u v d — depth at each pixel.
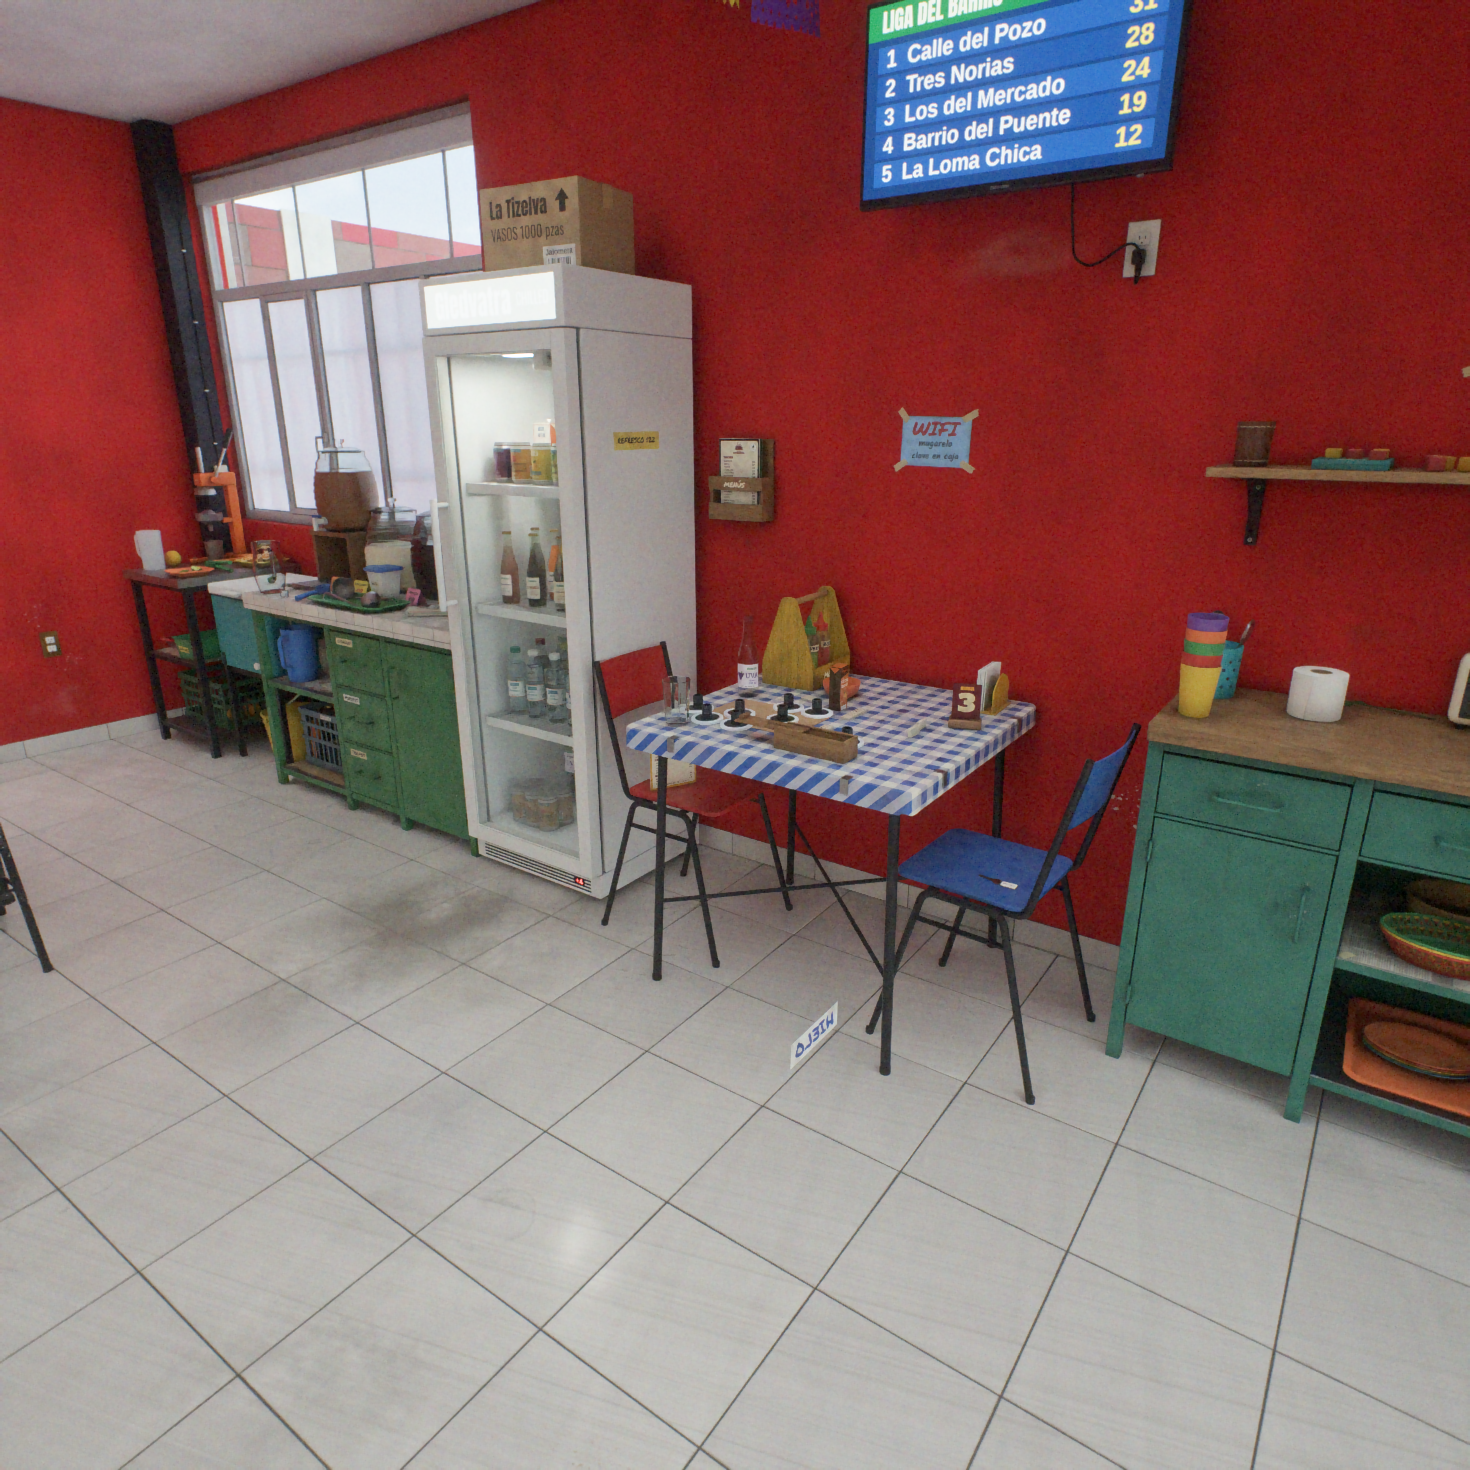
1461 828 1.806
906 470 2.682
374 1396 1.537
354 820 3.723
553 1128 2.112
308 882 3.228
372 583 3.647
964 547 2.641
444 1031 2.445
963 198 2.301
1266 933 2.056
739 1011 2.525
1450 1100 1.999
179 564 4.563
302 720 4.050
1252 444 2.059
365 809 3.827
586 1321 1.663
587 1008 2.539
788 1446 1.461
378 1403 1.526
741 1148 2.053
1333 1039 2.199
